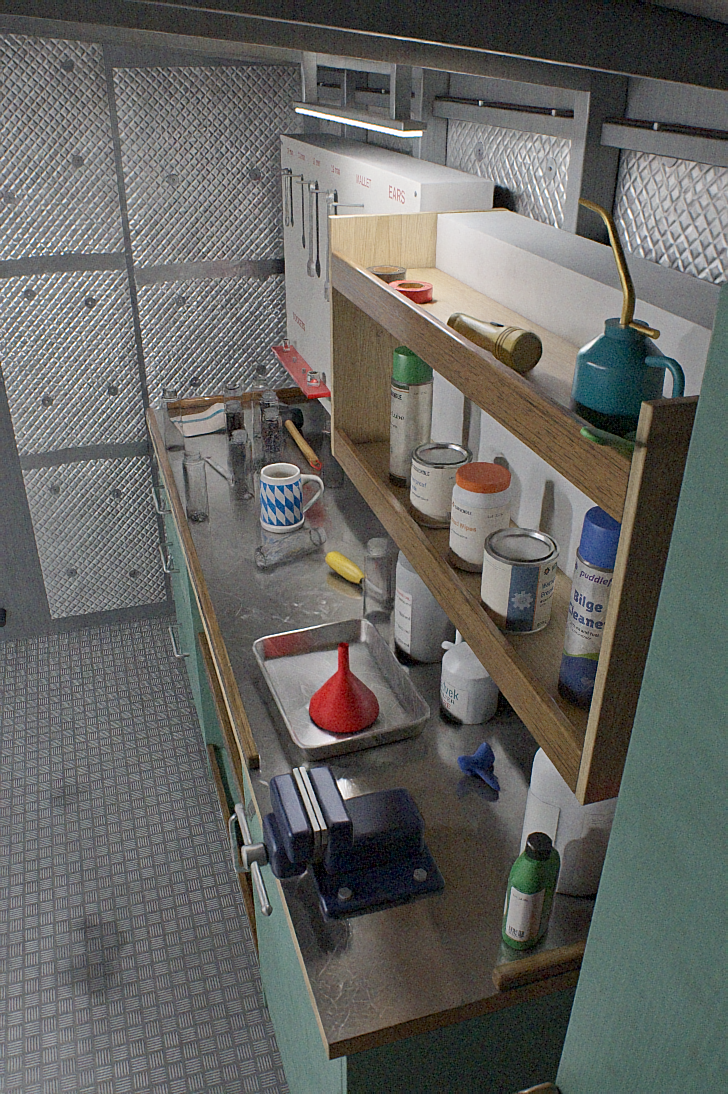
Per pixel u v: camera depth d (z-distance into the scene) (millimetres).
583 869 1083
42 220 2522
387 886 1111
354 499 2093
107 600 3172
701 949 171
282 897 1134
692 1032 178
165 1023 1893
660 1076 193
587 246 1193
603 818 1038
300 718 1410
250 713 1422
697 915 171
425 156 1785
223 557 1855
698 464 151
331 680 1393
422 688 1479
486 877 1140
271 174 2653
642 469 676
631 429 807
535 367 1005
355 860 1114
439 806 1248
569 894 1111
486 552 1051
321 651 1567
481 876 1142
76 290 2643
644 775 183
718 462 146
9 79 2332
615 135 1182
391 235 1418
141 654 3064
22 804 2450
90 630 3189
